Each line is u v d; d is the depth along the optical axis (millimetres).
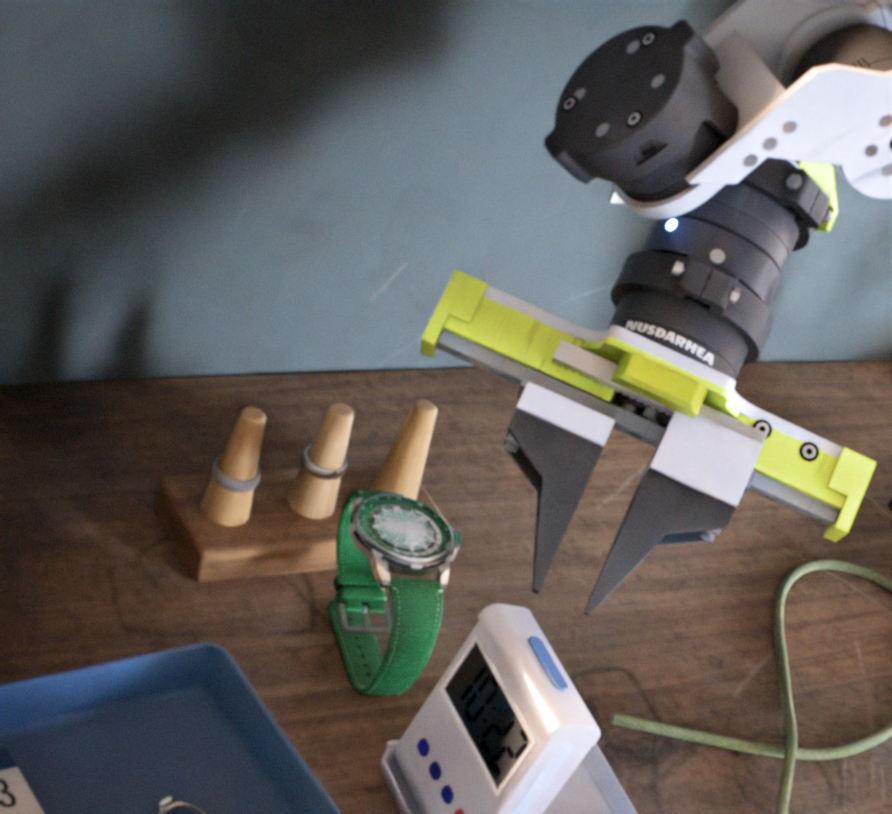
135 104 751
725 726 838
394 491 823
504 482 912
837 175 1034
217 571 767
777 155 714
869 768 857
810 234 765
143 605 743
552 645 832
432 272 918
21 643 698
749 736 840
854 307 1129
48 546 745
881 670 921
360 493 756
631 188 722
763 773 824
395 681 737
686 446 731
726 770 815
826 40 740
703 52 699
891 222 1090
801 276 1080
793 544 975
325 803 667
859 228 1078
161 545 775
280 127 803
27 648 698
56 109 730
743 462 734
